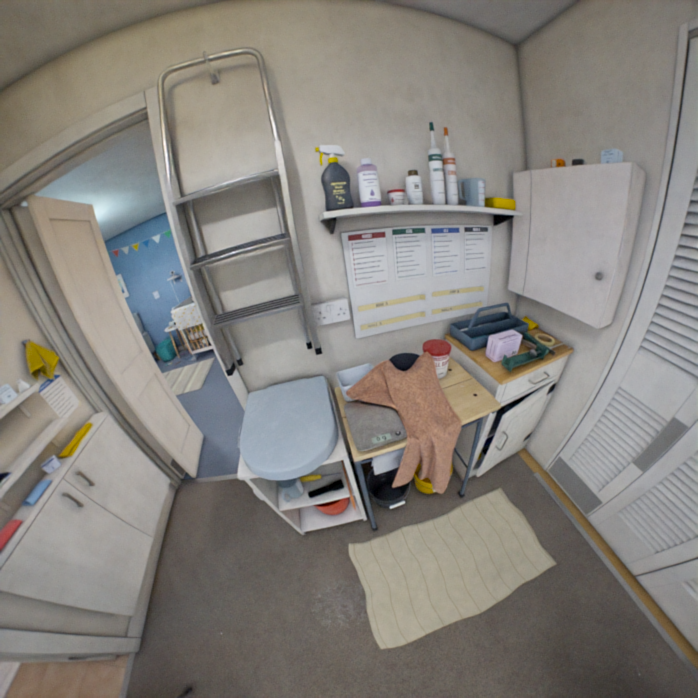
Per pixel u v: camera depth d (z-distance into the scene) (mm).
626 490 534
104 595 353
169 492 1152
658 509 382
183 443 1365
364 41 395
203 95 391
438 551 857
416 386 770
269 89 402
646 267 416
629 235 409
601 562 518
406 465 716
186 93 368
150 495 882
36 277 462
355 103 531
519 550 741
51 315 550
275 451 657
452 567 770
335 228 761
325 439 686
